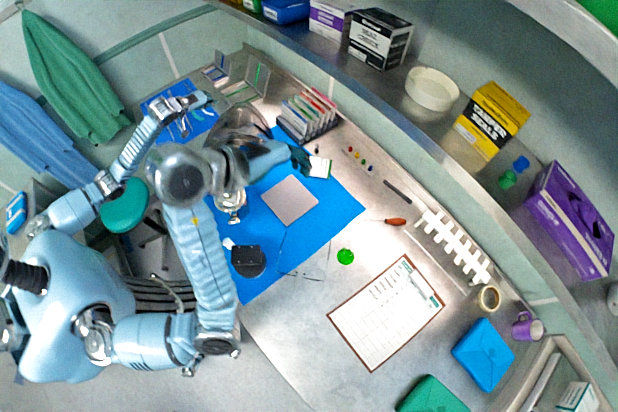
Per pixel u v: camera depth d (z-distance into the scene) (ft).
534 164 1.435
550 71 1.063
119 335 1.142
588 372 1.469
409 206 2.699
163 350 1.160
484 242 2.484
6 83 1.560
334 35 1.917
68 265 1.281
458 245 2.159
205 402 3.761
